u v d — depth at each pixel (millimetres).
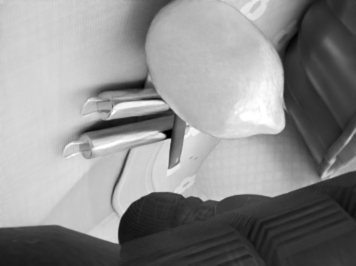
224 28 216
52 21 204
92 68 250
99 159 339
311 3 377
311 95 367
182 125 316
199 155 474
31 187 302
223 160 479
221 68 211
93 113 267
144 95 284
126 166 369
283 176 457
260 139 471
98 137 287
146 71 291
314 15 347
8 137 245
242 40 215
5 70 207
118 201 418
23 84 222
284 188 453
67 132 282
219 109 215
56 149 288
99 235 461
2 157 255
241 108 214
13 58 205
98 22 226
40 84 231
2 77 209
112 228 471
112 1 221
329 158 357
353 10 315
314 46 342
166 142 392
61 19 207
